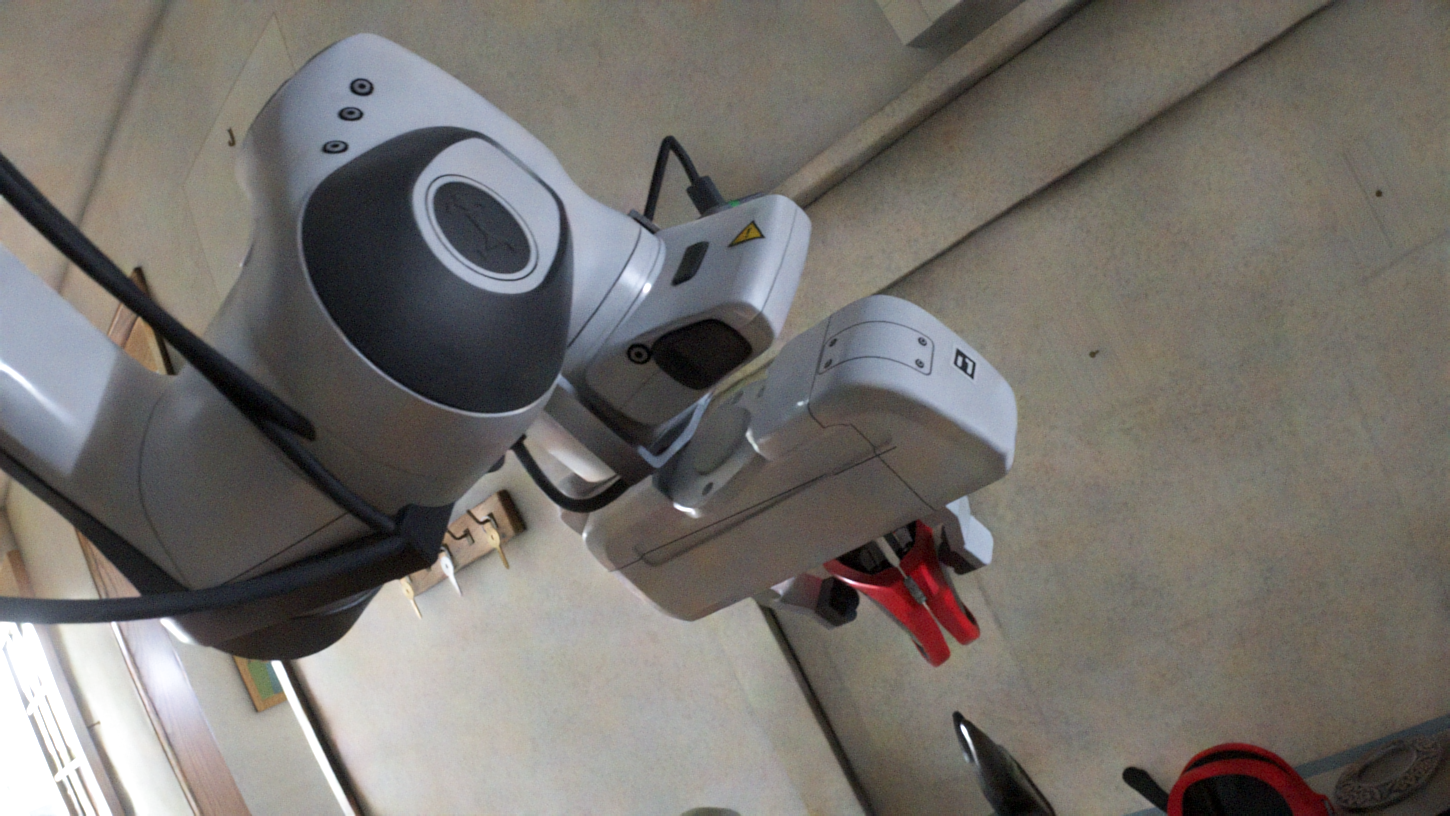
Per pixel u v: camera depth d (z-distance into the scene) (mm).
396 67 336
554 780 1298
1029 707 821
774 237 350
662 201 984
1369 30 558
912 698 895
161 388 320
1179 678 732
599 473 384
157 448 292
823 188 821
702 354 346
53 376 284
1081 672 786
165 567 295
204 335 288
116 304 2004
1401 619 612
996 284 772
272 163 305
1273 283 639
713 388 355
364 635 1536
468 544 1267
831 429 374
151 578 296
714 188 472
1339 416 624
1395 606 614
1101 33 665
